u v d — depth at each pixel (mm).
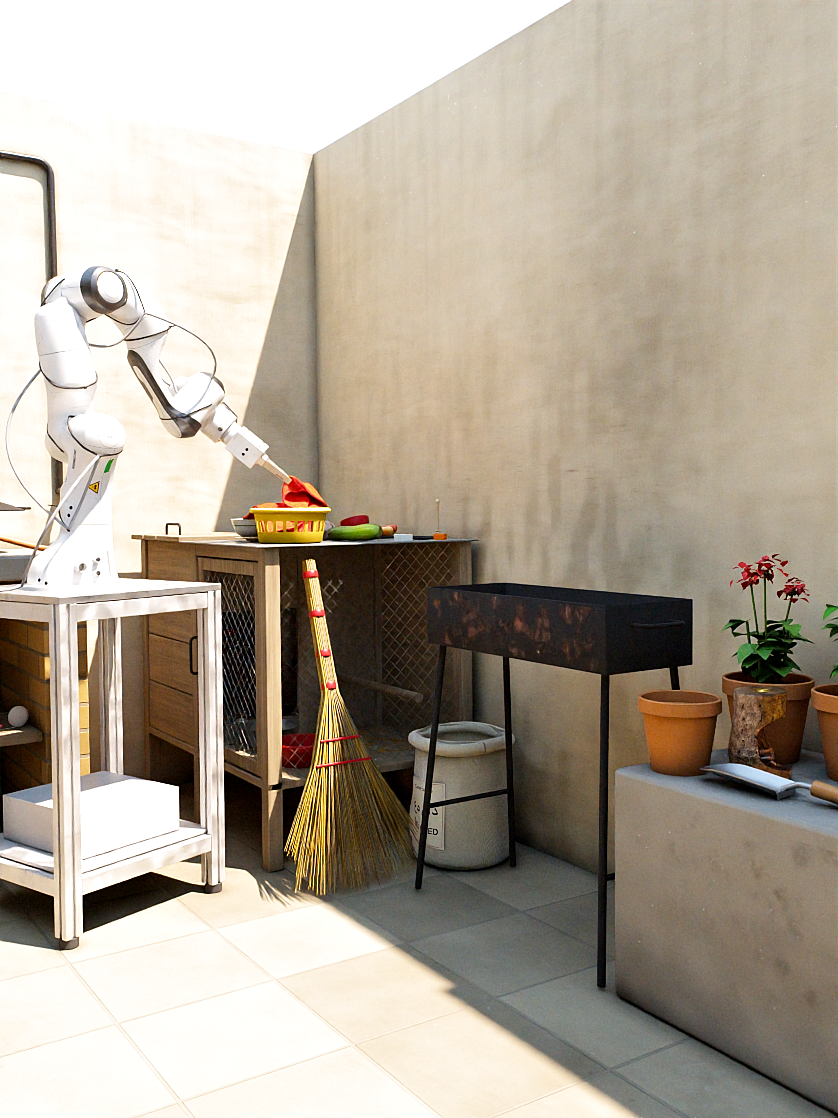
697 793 1807
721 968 1773
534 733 2821
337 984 2049
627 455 2504
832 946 1596
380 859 2764
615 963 1987
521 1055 1783
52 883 2239
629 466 2500
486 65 2900
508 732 2627
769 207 2155
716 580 2296
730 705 2030
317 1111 1626
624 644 2034
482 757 2661
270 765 2661
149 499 3445
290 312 3694
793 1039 1661
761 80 2163
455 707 2995
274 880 2618
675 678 2143
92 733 3371
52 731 2215
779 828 1667
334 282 3628
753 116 2181
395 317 3318
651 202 2418
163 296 3448
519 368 2824
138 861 2355
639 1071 1732
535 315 2763
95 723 3375
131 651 3430
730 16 2223
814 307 2075
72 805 2224
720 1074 1723
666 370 2395
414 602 3189
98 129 3321
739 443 2233
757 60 2170
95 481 2413
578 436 2642
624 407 2507
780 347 2142
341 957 2170
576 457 2650
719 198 2258
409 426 3272
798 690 1958
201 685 2520
